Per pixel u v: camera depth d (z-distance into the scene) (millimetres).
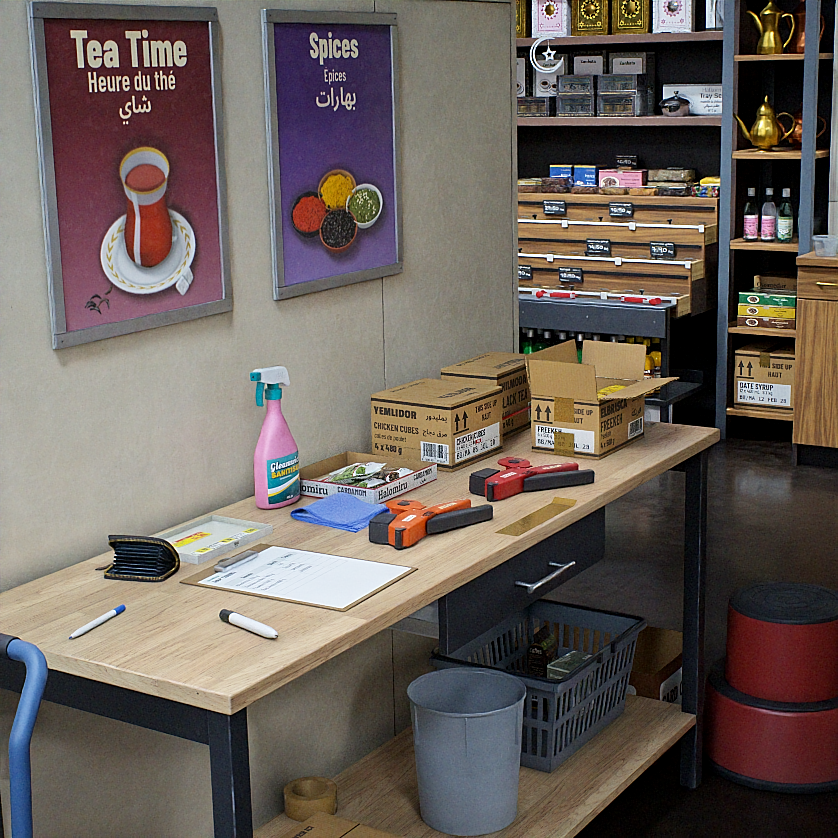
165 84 2716
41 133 2475
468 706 3213
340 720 3405
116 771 2797
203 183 2828
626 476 3097
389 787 3269
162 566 2549
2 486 2495
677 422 7413
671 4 7212
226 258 2897
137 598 2441
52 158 2500
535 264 7232
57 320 2545
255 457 2902
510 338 3891
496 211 3767
